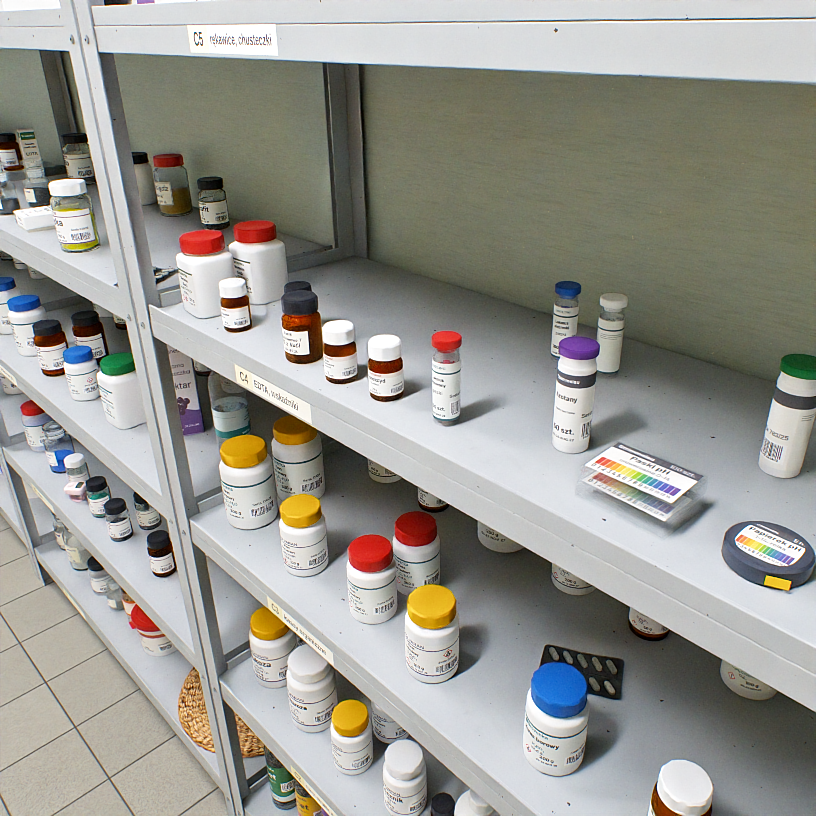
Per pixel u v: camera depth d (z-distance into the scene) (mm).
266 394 858
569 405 673
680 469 610
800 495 630
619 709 875
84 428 1461
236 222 1510
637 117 850
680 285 880
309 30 600
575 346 657
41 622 2214
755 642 485
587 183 925
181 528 1218
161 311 999
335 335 809
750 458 684
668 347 919
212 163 1556
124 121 954
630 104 851
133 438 1463
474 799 980
